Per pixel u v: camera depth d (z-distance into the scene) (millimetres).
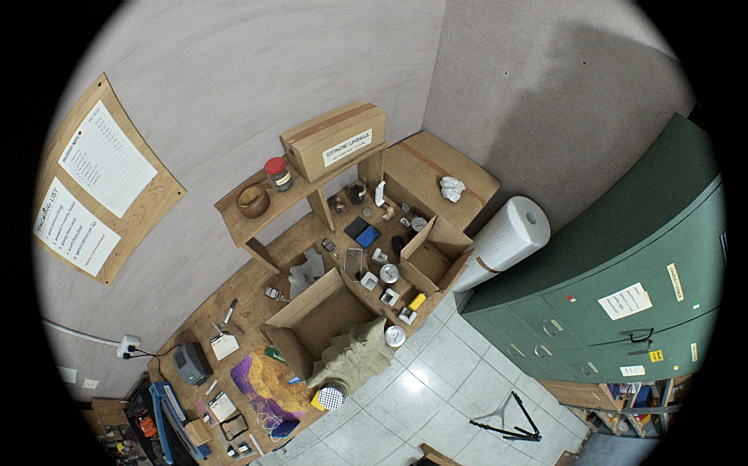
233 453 366
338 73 549
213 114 354
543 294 692
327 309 770
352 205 1025
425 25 562
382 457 960
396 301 804
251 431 468
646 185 245
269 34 294
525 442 895
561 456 632
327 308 772
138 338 397
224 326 603
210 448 349
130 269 321
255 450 418
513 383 1250
